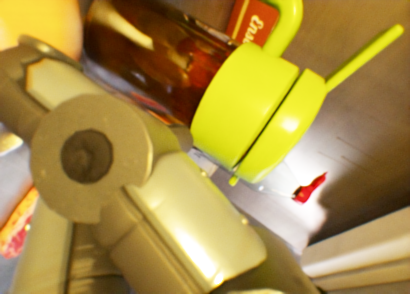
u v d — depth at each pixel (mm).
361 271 364
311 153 445
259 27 300
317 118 397
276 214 618
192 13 228
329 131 398
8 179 153
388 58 296
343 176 434
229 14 308
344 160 414
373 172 397
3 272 209
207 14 255
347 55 319
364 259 349
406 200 393
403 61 289
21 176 161
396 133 341
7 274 217
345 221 496
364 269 361
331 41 320
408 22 267
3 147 126
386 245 311
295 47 350
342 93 351
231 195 687
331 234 544
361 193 434
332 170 440
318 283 447
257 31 305
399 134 340
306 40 337
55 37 59
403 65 292
